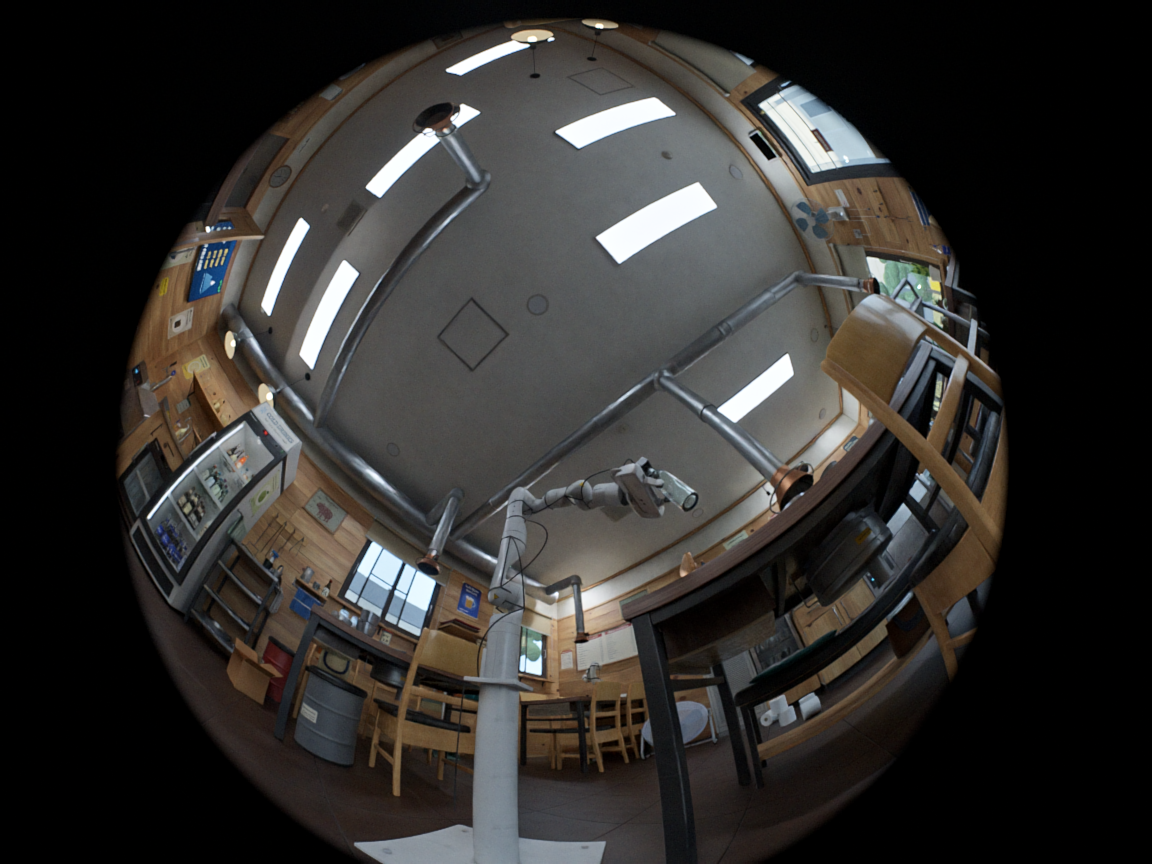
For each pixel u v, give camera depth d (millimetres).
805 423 2323
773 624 440
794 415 2267
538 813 322
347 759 270
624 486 685
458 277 1567
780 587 465
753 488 2856
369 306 1373
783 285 1300
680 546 3223
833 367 301
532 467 2281
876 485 333
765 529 396
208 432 773
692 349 1707
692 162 916
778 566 390
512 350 1935
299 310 1389
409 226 1237
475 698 1888
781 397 2152
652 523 3070
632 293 1696
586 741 1223
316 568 1515
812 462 2336
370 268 1378
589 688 2530
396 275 1298
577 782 729
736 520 2826
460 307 1706
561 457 2182
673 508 2947
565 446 2143
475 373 2021
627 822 214
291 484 1645
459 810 254
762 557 376
